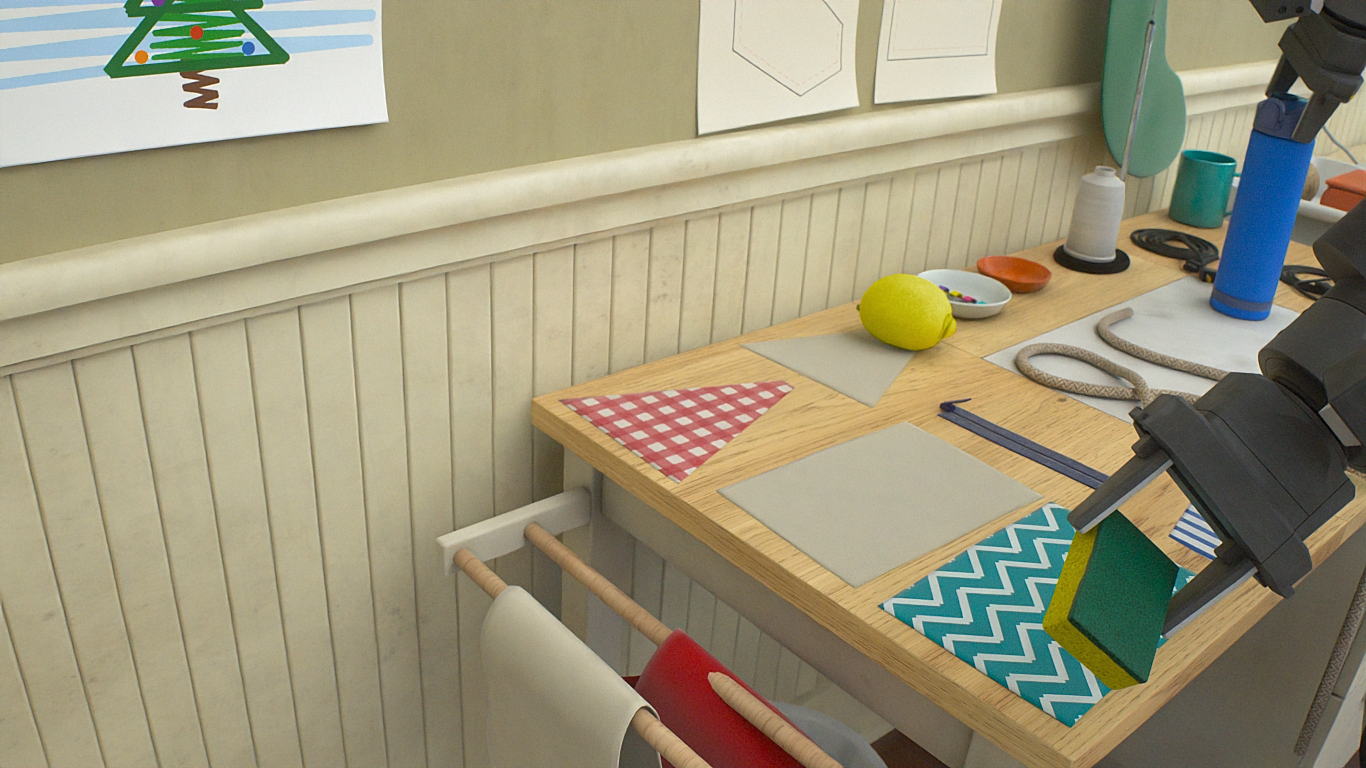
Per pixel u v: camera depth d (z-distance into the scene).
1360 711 1.365
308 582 0.952
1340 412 0.454
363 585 0.989
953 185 1.290
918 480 0.875
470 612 1.081
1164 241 1.451
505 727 0.872
